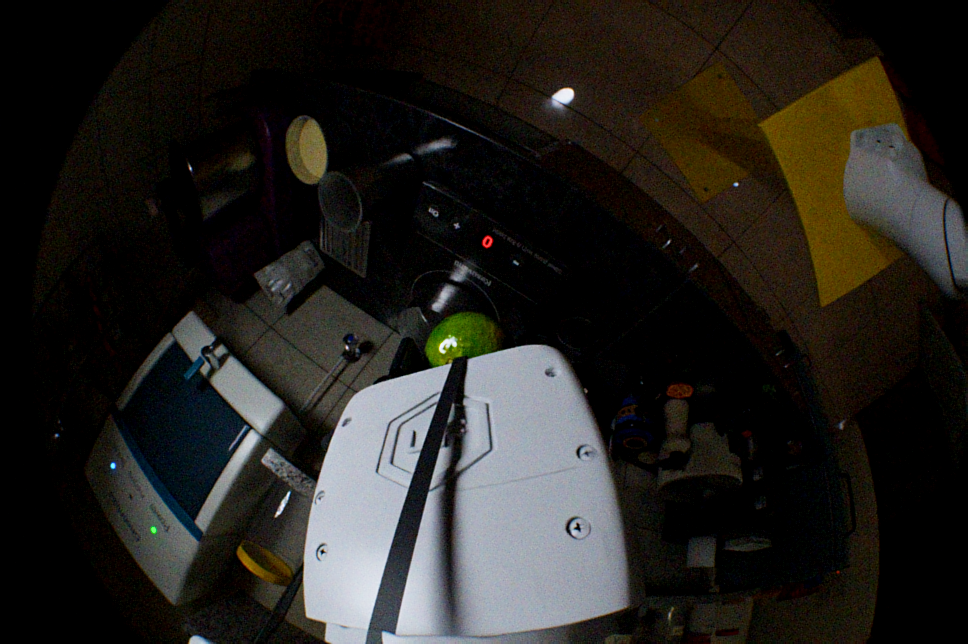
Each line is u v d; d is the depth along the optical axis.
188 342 0.313
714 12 0.322
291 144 0.370
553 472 0.061
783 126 0.161
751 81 0.465
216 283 0.451
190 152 0.210
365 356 0.696
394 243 0.556
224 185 0.317
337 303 0.739
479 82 0.866
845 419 1.141
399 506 0.059
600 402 0.104
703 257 0.749
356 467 0.074
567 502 0.054
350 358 0.667
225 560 0.239
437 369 0.112
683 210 0.972
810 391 0.766
